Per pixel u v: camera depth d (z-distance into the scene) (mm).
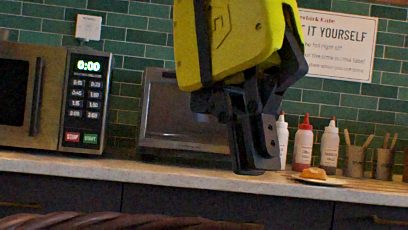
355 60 2393
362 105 2409
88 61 1798
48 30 2268
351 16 2384
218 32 478
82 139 1806
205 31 482
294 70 451
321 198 1753
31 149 1932
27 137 1789
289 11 480
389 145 2427
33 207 1667
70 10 2274
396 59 2416
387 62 2413
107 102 1869
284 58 459
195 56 492
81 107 1802
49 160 1696
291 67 453
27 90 1784
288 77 454
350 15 2384
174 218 375
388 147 2427
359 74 2397
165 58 2318
